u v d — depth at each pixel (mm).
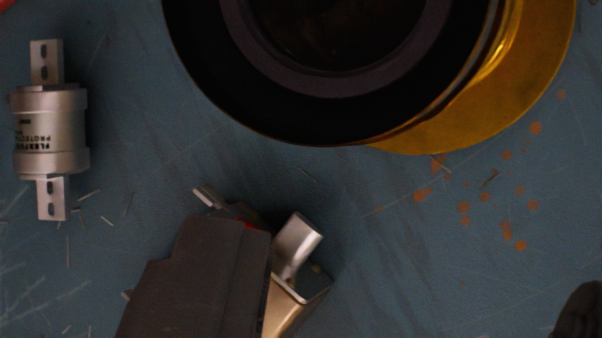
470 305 324
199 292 100
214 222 115
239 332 97
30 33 375
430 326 330
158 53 355
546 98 307
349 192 335
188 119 354
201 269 105
